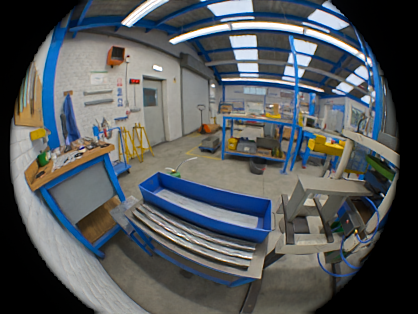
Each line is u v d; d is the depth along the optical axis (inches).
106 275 11.70
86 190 20.07
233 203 20.15
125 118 86.39
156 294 12.85
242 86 272.35
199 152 114.30
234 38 124.19
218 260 10.86
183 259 22.63
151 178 24.34
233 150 93.56
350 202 6.43
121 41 53.82
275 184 62.01
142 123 106.92
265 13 47.65
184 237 14.22
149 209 18.59
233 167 85.09
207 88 231.93
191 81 171.95
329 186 8.58
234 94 289.68
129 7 25.12
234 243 13.16
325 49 60.38
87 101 50.56
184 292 15.10
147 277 17.74
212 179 71.41
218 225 14.61
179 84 148.28
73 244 9.86
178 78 143.00
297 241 8.56
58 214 9.33
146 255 25.40
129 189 58.49
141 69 86.97
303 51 95.11
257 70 199.14
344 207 6.81
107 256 19.48
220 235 14.33
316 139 20.50
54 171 10.05
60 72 21.03
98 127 54.09
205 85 221.87
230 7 52.15
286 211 13.16
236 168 83.52
